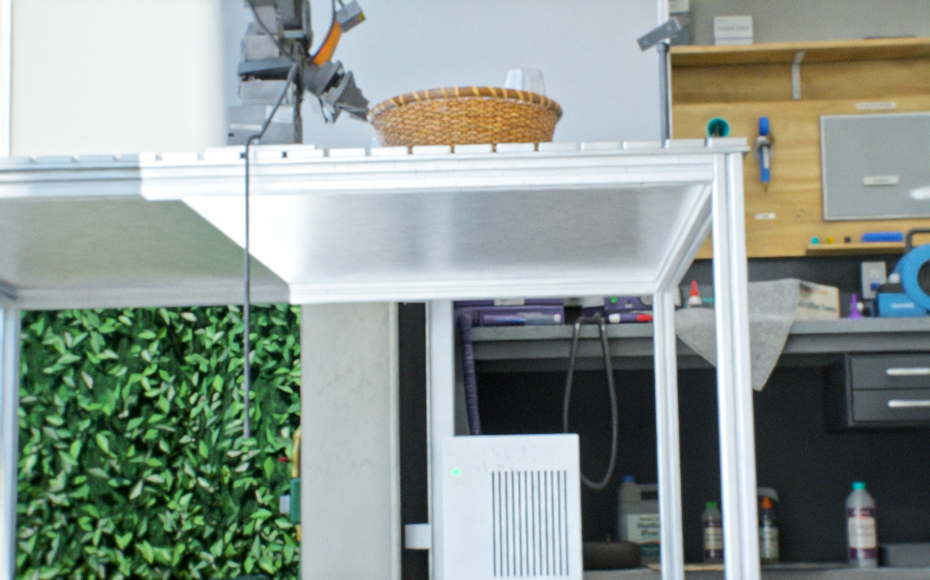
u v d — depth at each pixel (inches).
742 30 212.51
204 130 144.76
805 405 211.38
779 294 192.62
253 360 264.85
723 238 90.53
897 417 188.08
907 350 190.33
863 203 212.78
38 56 146.21
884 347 190.16
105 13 146.44
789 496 210.09
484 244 121.58
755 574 88.23
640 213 109.72
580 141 143.21
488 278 139.85
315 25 145.50
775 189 214.31
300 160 91.68
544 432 212.91
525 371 211.63
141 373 267.62
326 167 91.97
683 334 189.34
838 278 213.12
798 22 217.55
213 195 93.02
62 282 137.85
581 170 91.67
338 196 101.87
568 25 144.53
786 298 191.80
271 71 96.32
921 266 198.58
